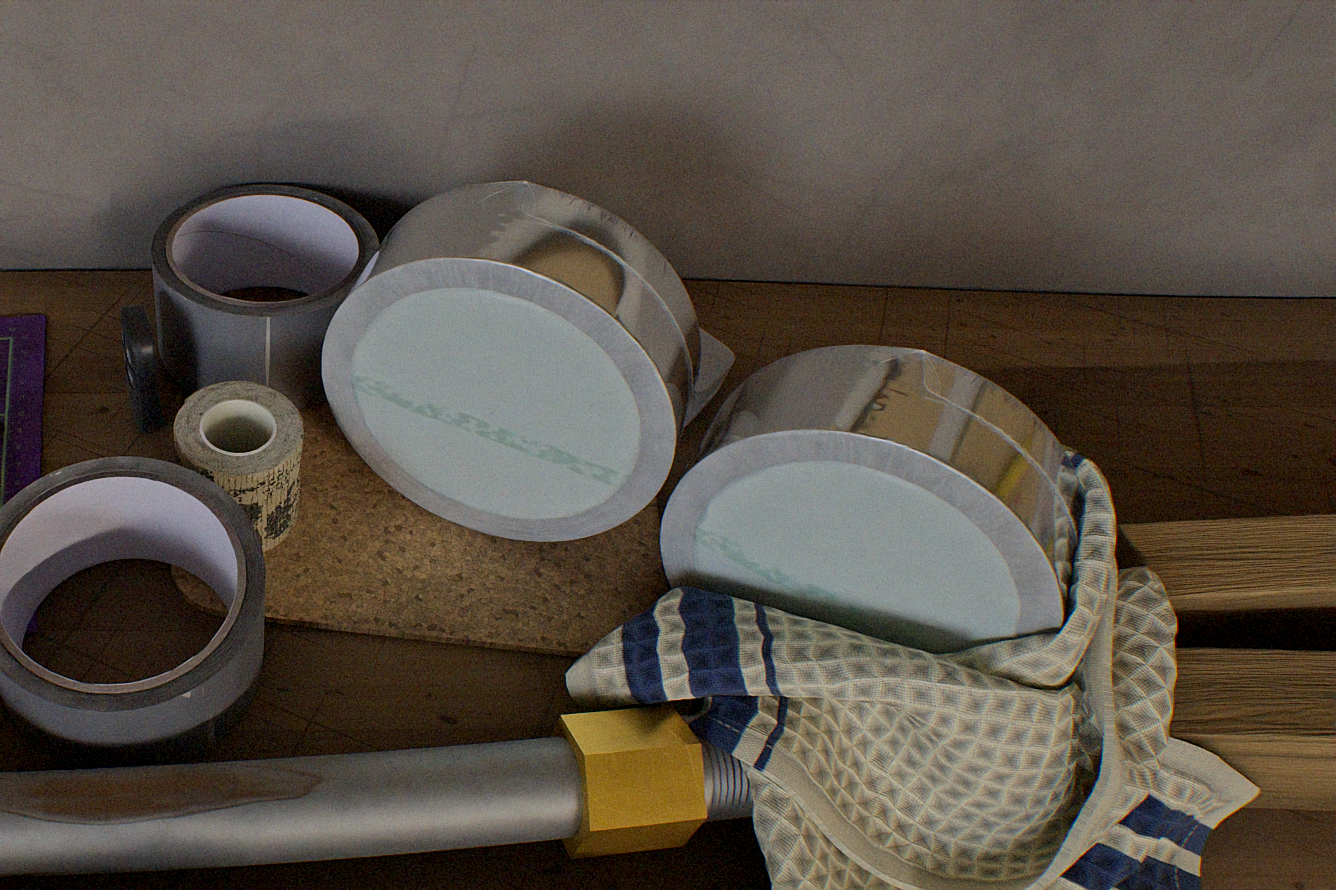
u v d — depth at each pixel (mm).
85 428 490
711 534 375
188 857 338
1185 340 534
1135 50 452
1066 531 309
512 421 396
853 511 331
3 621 377
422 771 344
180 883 357
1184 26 443
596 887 354
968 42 453
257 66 476
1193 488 466
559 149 505
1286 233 528
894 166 505
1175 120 479
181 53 471
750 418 350
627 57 467
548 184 520
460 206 383
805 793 330
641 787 337
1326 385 512
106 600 431
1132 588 344
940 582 325
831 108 482
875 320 541
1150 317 546
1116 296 557
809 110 483
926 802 340
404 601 426
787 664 335
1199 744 326
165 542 425
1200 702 331
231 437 441
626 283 355
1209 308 552
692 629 361
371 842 339
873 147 497
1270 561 368
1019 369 518
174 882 358
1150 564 368
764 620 354
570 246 357
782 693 338
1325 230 526
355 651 416
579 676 375
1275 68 458
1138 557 371
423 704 401
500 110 490
